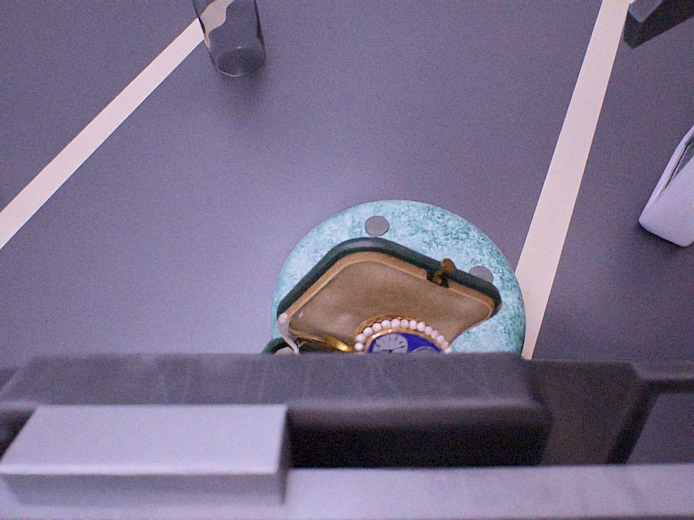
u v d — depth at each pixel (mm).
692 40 341
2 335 240
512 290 213
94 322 243
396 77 328
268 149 298
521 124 303
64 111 320
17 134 311
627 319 236
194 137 305
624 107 309
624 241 259
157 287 252
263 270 255
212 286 251
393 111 312
